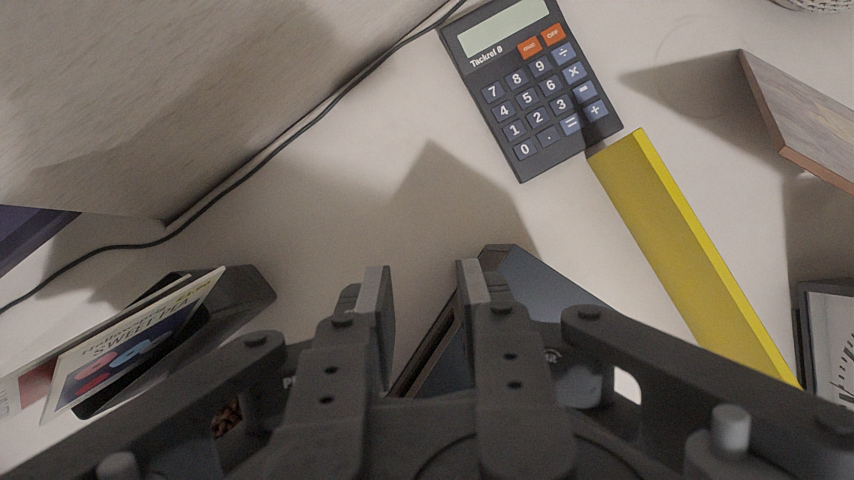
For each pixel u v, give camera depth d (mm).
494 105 467
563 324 117
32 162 288
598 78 477
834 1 429
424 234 478
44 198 324
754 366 388
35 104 254
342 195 479
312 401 86
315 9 350
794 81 452
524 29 465
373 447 83
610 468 75
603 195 476
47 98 256
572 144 466
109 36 249
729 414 83
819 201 473
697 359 98
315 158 479
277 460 69
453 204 478
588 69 466
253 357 112
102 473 81
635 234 465
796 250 473
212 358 113
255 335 118
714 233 474
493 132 468
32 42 223
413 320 477
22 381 277
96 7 230
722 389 89
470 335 134
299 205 479
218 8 284
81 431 91
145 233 481
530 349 96
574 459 65
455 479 75
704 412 90
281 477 66
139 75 287
